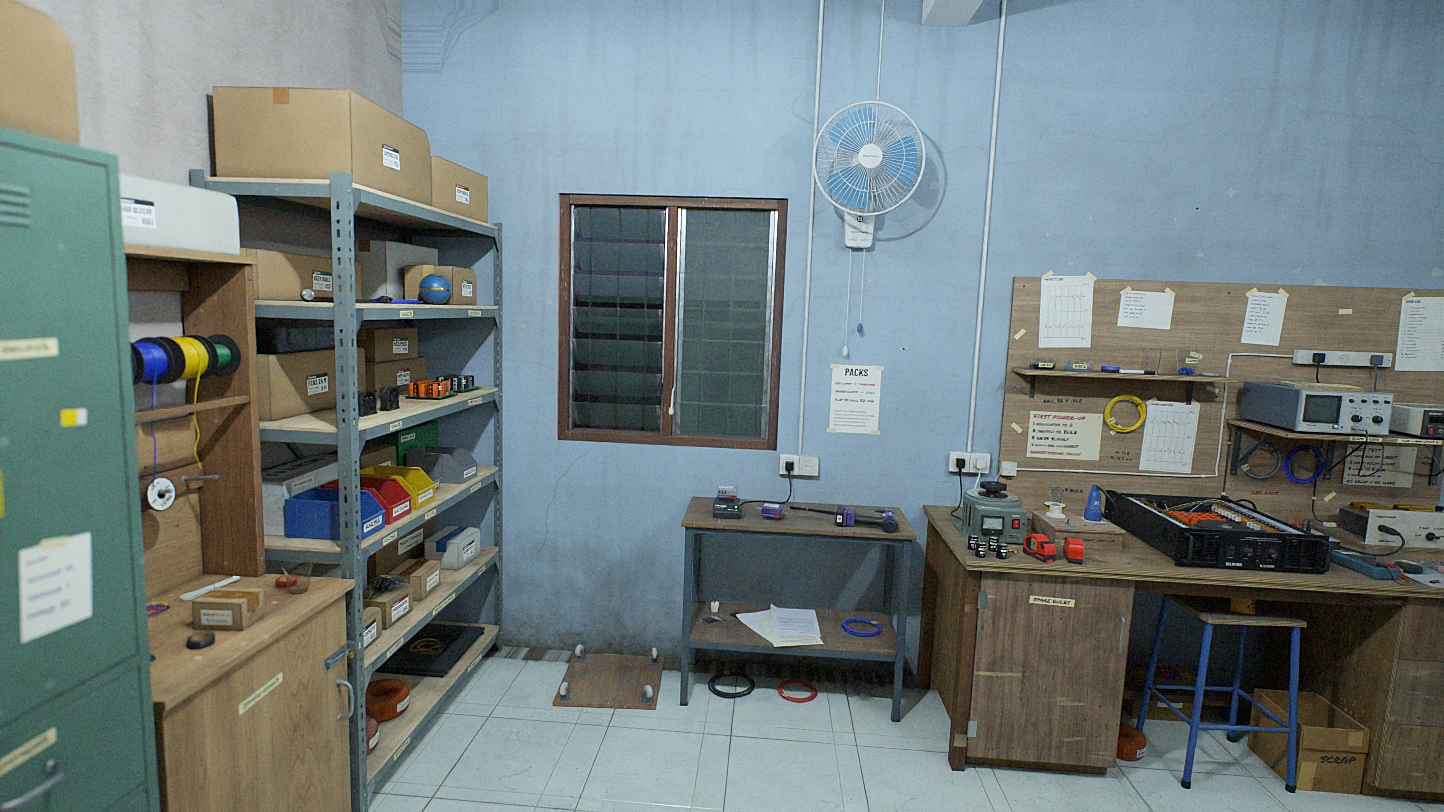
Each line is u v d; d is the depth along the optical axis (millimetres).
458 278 2979
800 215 3240
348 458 2194
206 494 2187
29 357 1217
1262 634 3298
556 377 3414
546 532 3508
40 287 1231
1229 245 3115
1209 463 3209
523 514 3507
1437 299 3057
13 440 1198
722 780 2630
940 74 3125
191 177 2129
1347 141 3031
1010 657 2657
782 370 3327
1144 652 3349
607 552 3496
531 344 3405
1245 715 3194
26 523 1225
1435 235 3047
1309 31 2994
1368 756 2654
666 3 3178
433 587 2933
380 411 2550
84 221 1304
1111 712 2652
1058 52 3078
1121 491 3253
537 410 3440
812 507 3294
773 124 3203
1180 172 3096
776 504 3103
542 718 2982
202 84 2171
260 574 2212
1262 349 3136
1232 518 2883
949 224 3195
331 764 2159
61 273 1266
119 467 1396
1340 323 3099
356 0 2930
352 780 2370
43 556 1255
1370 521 2887
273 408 2283
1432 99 2988
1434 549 2864
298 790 2008
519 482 3489
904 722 3046
